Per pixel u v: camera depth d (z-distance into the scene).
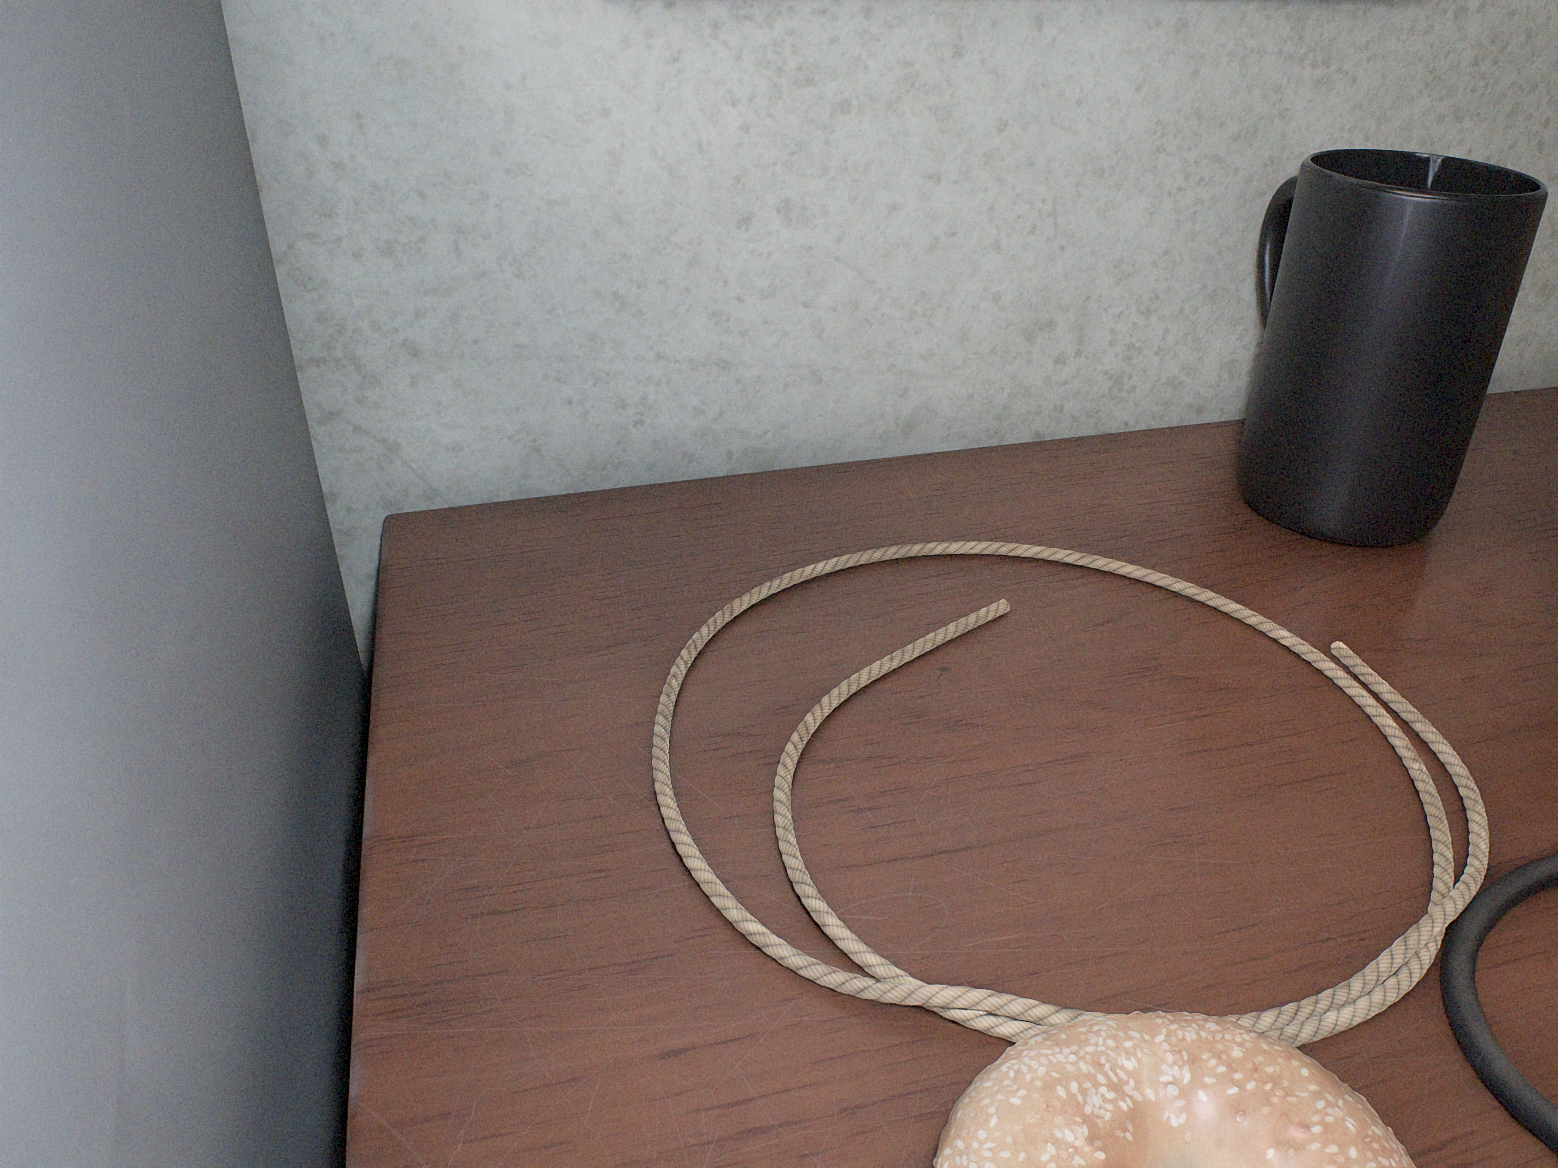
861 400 0.470
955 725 0.325
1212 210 0.467
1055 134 0.433
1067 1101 0.192
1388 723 0.317
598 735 0.321
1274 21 0.431
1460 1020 0.229
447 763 0.310
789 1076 0.227
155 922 0.187
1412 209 0.349
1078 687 0.340
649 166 0.401
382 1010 0.240
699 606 0.379
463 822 0.290
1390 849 0.280
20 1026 0.135
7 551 0.150
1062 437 0.505
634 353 0.435
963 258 0.450
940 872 0.275
